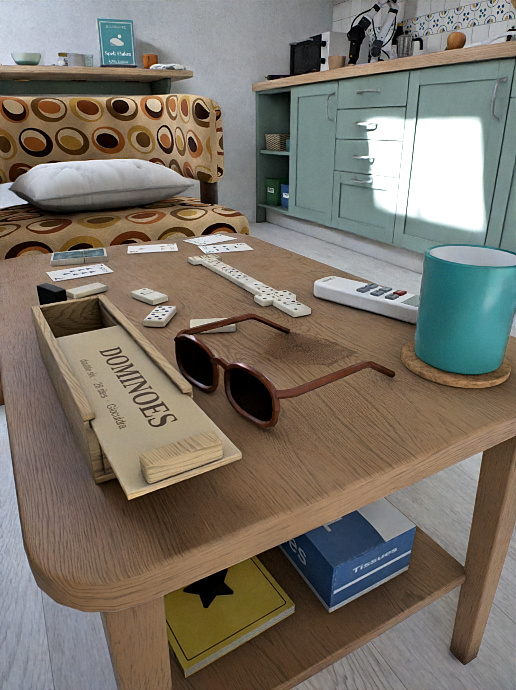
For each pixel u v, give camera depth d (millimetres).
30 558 241
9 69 2129
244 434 339
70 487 288
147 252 835
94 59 2621
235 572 540
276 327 486
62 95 2616
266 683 438
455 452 334
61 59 2449
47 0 2419
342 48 2766
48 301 468
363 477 296
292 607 501
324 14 3110
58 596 235
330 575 485
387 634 630
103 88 2686
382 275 2194
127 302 597
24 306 586
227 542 253
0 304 593
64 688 565
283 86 2743
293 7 3003
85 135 1521
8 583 702
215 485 290
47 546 246
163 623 295
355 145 2326
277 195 3192
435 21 2432
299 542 533
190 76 2501
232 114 3086
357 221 2440
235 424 350
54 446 325
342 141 2408
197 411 282
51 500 277
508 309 380
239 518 265
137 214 1198
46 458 313
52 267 752
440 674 579
